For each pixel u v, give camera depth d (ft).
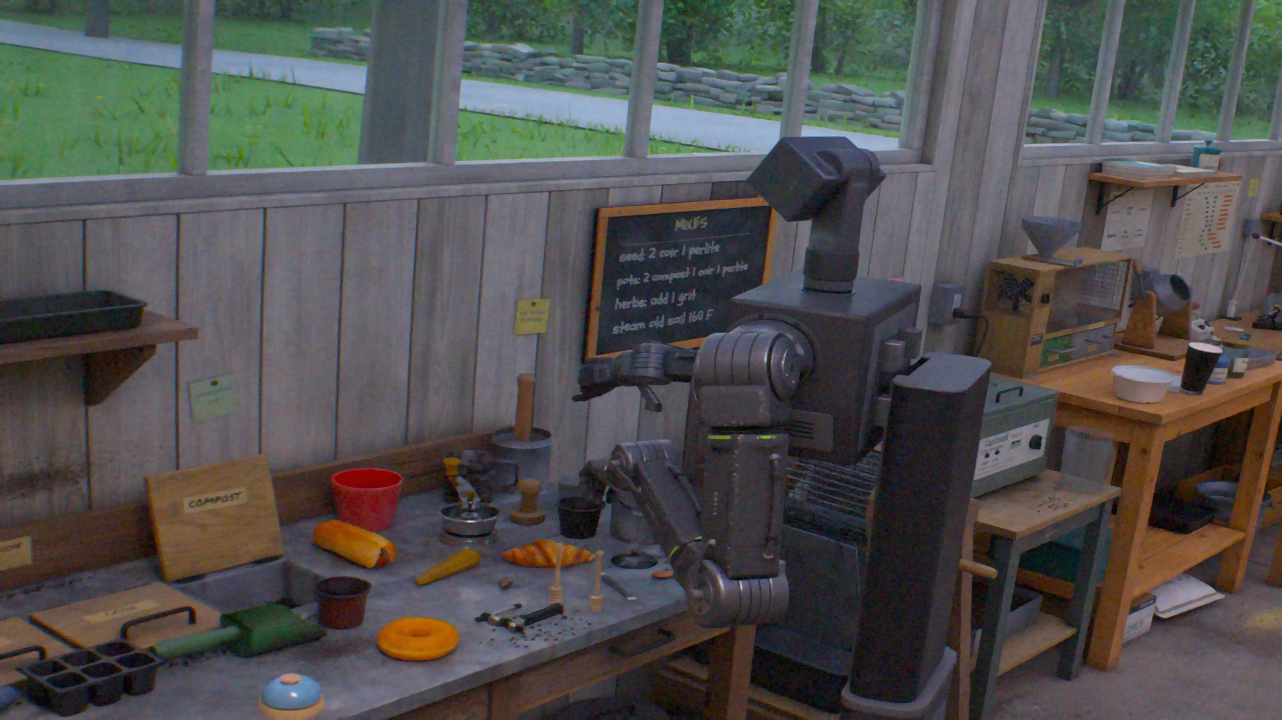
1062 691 12.462
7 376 6.490
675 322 10.079
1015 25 12.539
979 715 11.481
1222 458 18.732
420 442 8.610
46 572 6.741
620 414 9.939
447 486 8.369
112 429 6.993
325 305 7.828
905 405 6.063
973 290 13.160
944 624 6.764
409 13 20.107
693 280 10.111
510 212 8.700
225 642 6.167
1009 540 11.087
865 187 6.205
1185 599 14.478
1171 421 12.692
